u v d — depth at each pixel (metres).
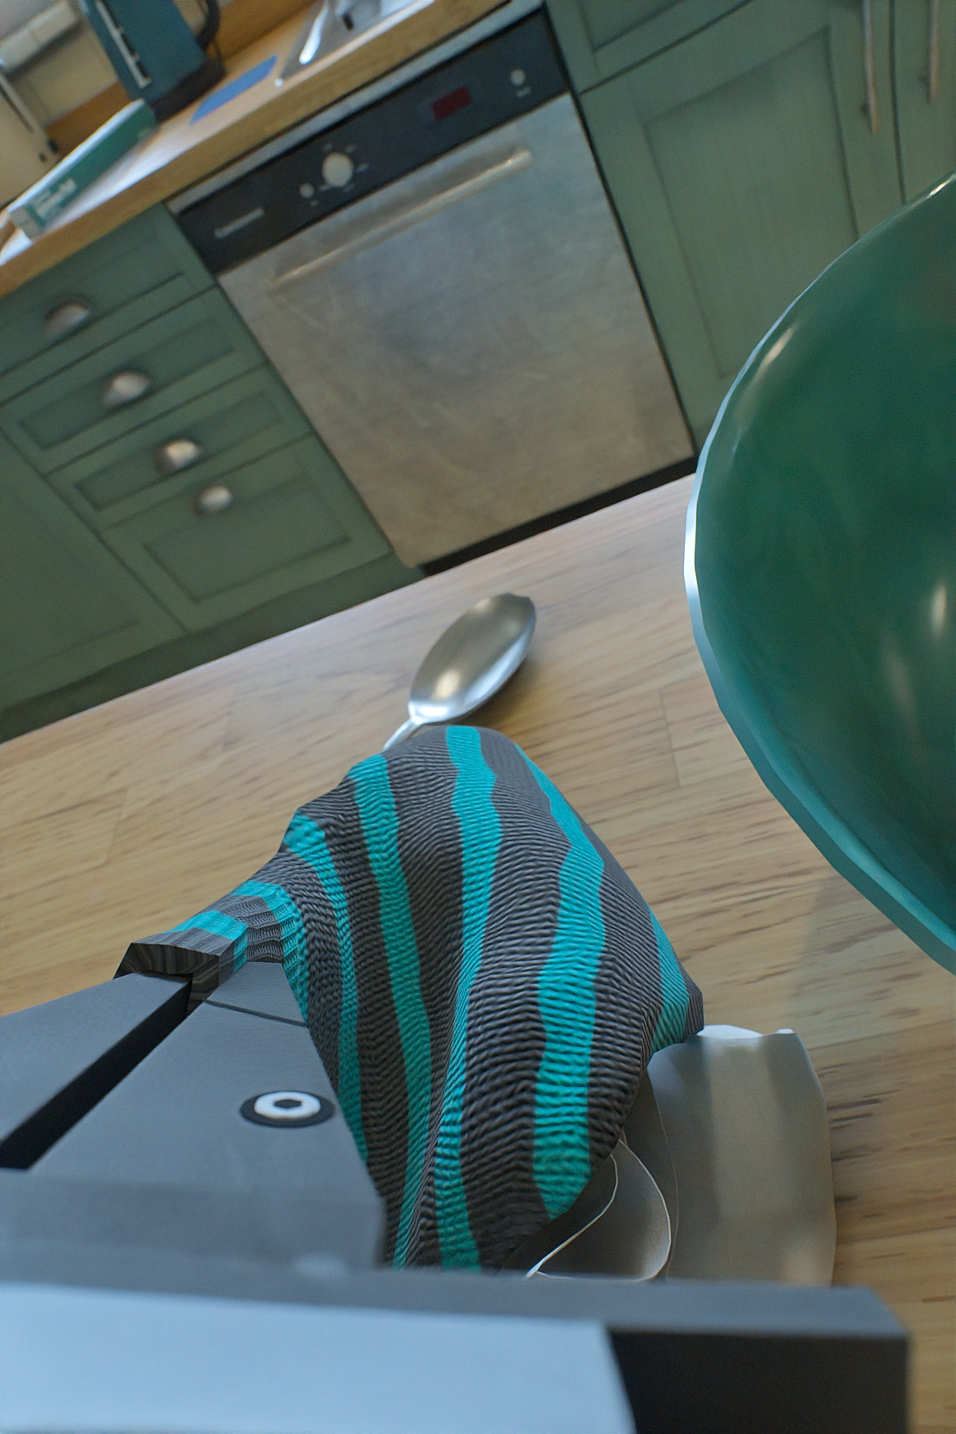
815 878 0.231
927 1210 0.179
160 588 1.918
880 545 0.223
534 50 1.226
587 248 1.425
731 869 0.242
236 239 1.401
